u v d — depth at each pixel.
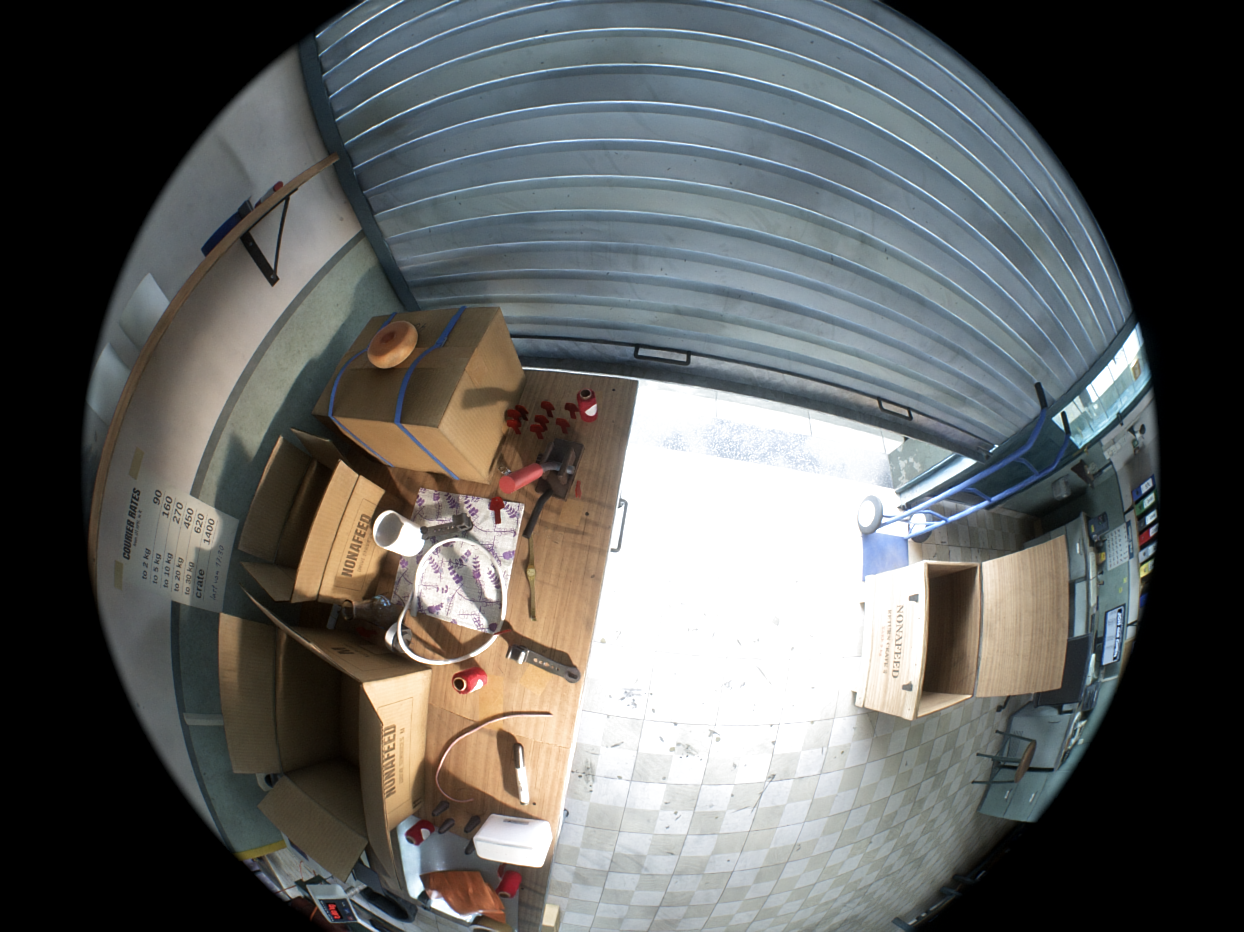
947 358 0.554
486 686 0.485
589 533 0.600
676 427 1.615
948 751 0.774
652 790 0.954
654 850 0.804
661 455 1.554
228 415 0.305
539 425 0.629
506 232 0.556
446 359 0.480
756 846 0.766
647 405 1.668
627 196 0.465
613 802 0.930
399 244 0.562
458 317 0.522
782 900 0.516
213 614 0.246
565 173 0.433
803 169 0.337
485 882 0.270
